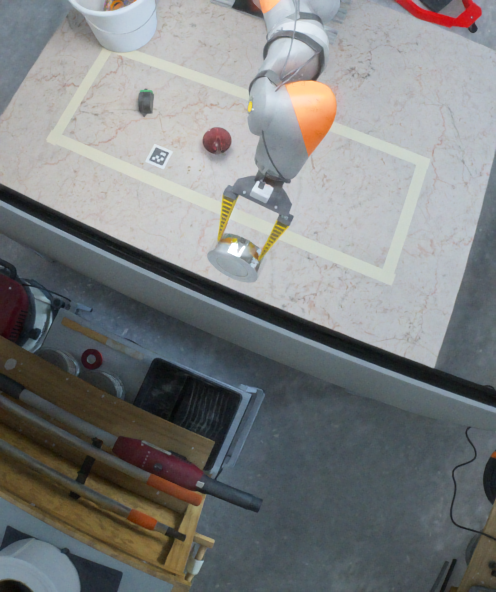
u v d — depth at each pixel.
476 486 2.071
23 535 0.726
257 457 2.154
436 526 2.013
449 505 2.046
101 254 0.612
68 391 1.520
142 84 1.764
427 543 1.986
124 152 1.677
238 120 1.713
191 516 1.364
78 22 1.862
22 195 0.637
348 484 2.102
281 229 1.146
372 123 1.707
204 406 1.741
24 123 1.718
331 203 1.613
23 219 0.662
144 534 1.118
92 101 1.743
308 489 2.099
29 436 1.466
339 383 1.242
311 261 1.550
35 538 0.727
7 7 3.020
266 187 1.058
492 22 2.959
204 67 1.784
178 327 2.363
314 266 1.545
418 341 1.461
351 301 1.507
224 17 1.859
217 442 1.684
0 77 2.840
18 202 0.639
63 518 0.967
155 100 1.741
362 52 1.804
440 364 2.284
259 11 1.811
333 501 2.076
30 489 1.079
